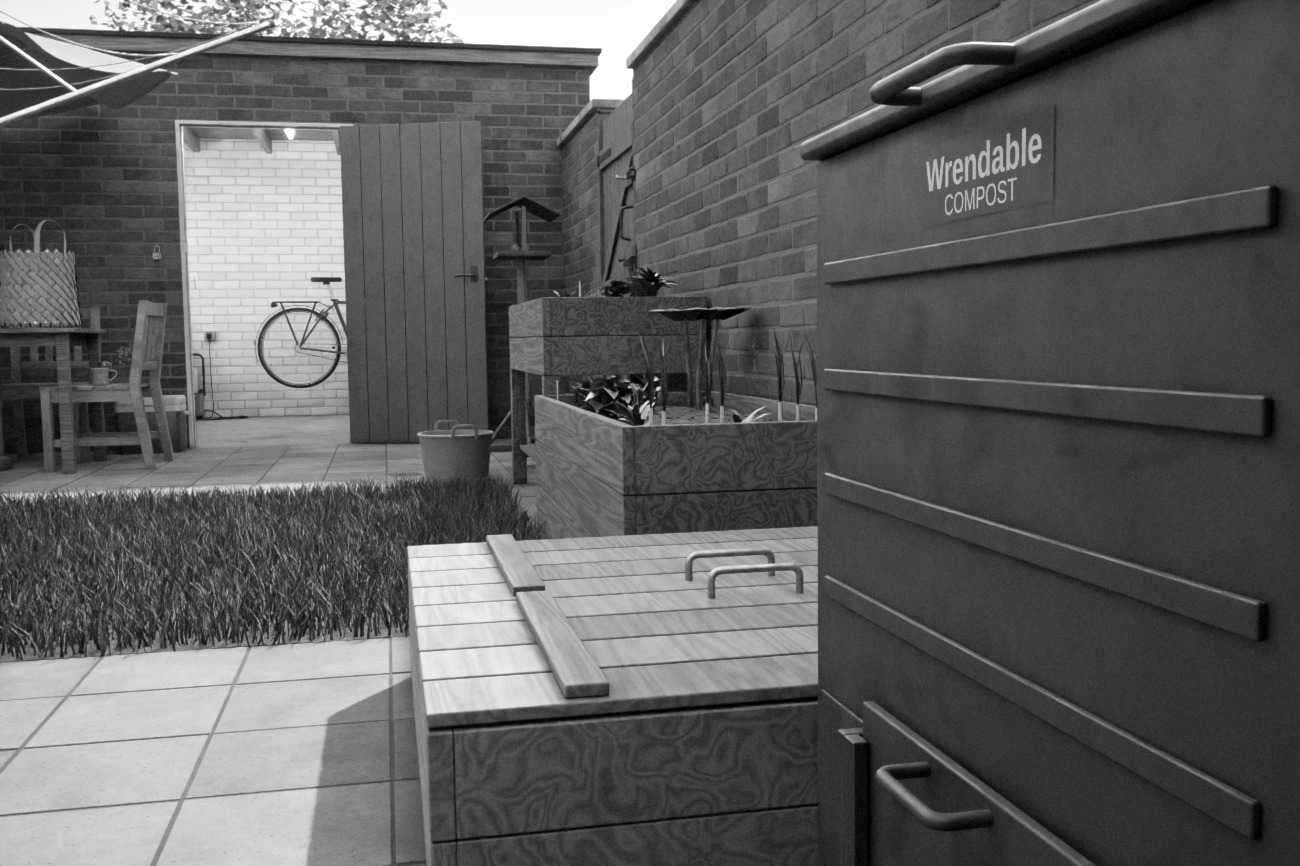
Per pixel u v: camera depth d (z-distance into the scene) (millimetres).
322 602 2860
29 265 6263
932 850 944
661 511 2695
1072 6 2096
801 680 1396
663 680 1404
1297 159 565
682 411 3960
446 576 2040
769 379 3813
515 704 1319
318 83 7641
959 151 893
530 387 8074
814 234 3382
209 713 2152
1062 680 779
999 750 863
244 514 4444
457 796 1297
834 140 1098
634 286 4826
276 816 1682
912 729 1007
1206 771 643
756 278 3915
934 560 957
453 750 1294
